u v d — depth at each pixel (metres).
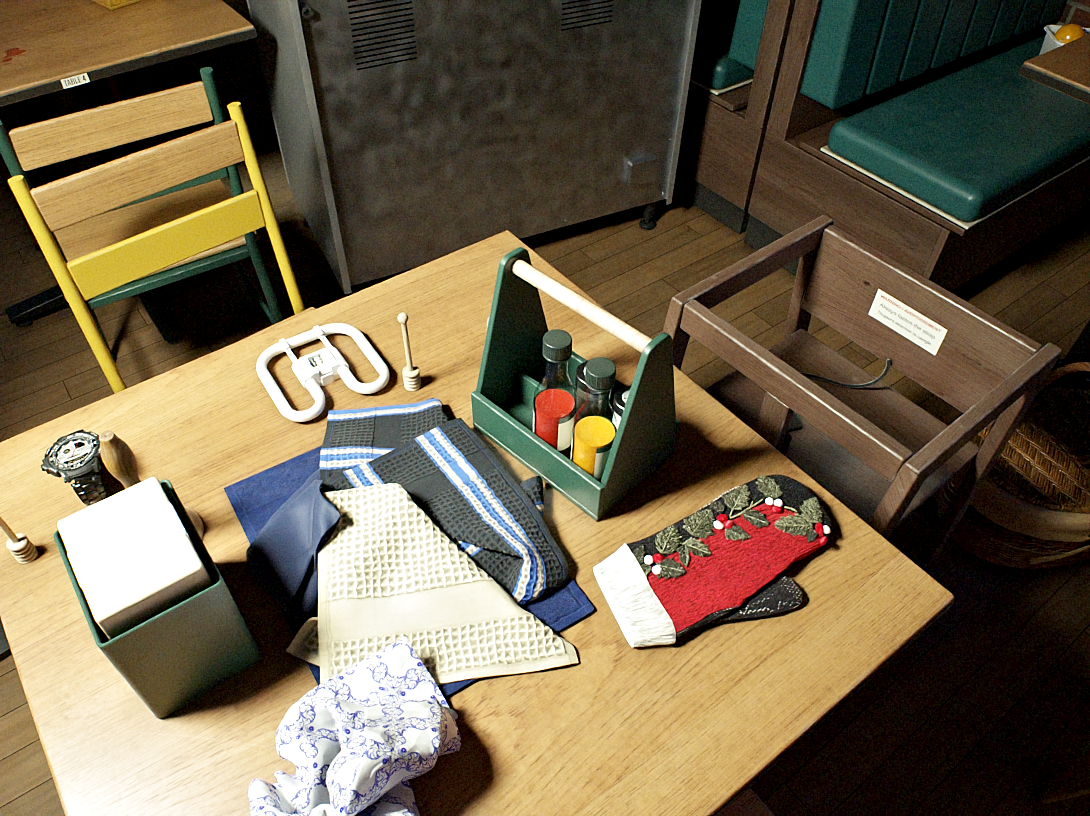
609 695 0.715
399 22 1.862
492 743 0.685
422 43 1.779
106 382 2.031
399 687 0.702
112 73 1.600
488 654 0.732
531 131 2.060
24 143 1.275
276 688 0.716
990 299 2.292
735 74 2.290
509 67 1.912
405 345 0.924
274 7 1.725
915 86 2.413
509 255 0.804
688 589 0.766
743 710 0.706
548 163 2.151
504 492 0.836
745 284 1.209
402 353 1.013
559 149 2.136
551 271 1.130
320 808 0.601
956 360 1.180
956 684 1.506
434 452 0.873
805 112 2.151
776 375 1.041
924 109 2.077
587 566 0.805
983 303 2.279
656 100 2.169
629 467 0.825
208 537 0.824
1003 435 1.177
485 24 1.814
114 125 1.333
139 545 0.634
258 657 0.726
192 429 0.924
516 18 1.837
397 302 1.081
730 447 0.913
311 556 0.780
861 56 1.967
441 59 1.824
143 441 0.911
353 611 0.733
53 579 0.787
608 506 0.840
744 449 0.911
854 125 2.010
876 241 2.070
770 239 2.367
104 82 3.179
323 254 2.402
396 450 0.877
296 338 1.005
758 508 0.832
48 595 0.775
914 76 2.163
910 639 0.760
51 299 2.162
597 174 2.250
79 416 0.936
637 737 0.689
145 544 0.634
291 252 2.408
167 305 2.149
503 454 0.903
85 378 2.040
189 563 0.624
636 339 0.735
